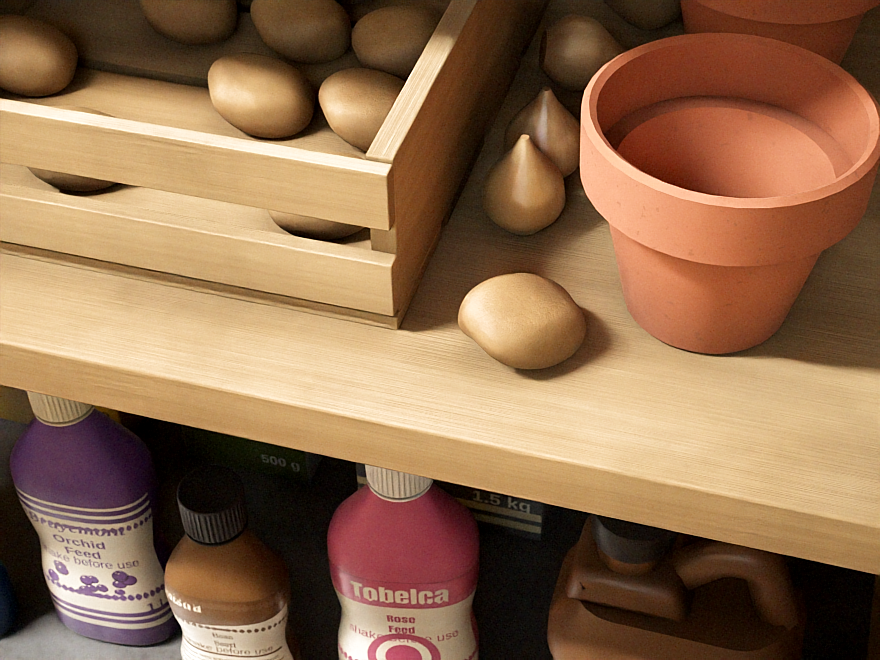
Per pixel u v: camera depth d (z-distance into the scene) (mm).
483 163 722
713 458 579
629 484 578
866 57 788
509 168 657
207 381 614
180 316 643
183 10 771
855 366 616
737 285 579
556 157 686
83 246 650
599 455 581
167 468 1109
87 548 921
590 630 792
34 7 820
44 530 921
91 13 815
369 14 756
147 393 627
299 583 1030
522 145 652
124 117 741
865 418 594
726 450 582
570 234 681
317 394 607
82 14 814
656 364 618
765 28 695
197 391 616
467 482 606
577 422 594
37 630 1003
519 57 778
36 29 748
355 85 703
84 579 946
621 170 552
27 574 1038
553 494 595
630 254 596
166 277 654
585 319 639
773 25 693
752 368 616
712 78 630
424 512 825
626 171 551
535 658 982
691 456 580
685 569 777
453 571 843
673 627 784
